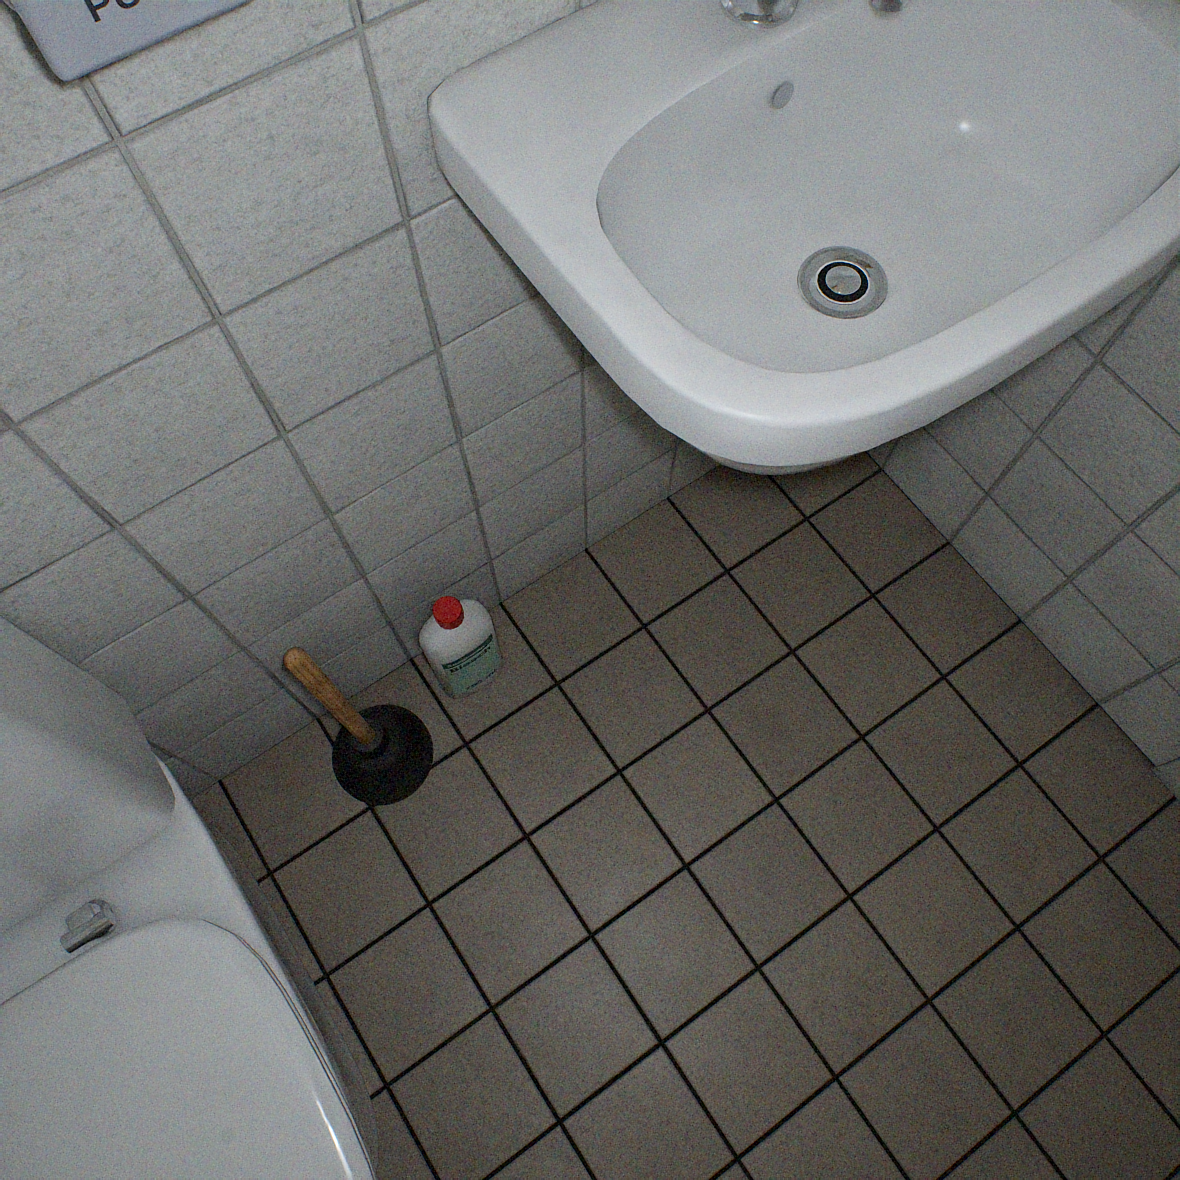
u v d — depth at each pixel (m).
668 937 1.216
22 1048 0.754
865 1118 1.140
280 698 1.200
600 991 1.192
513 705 1.330
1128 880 1.239
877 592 1.392
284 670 1.144
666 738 1.313
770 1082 1.154
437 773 1.295
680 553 1.415
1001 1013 1.181
